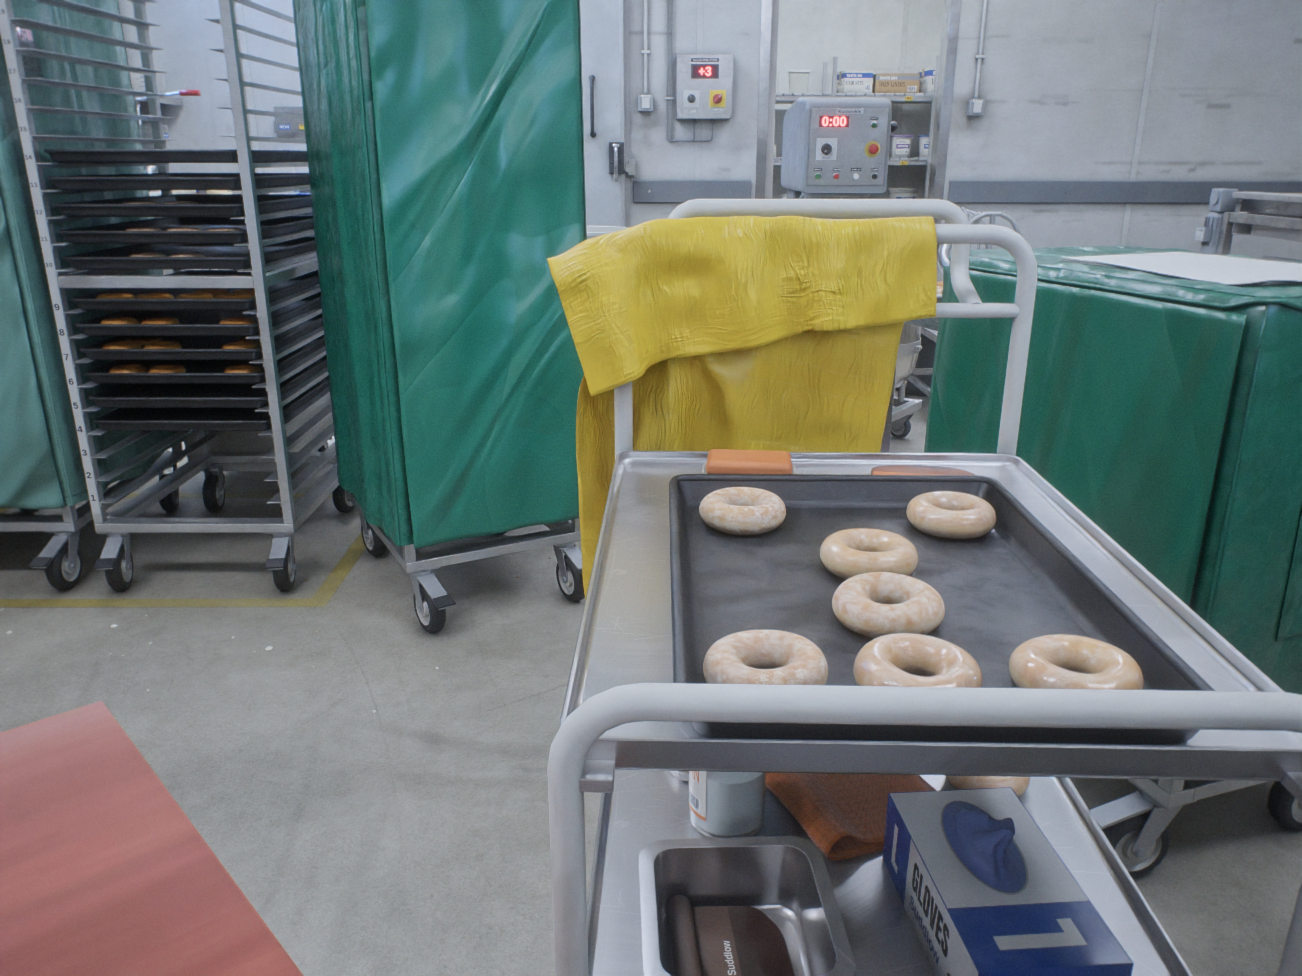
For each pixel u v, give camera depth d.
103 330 2.474
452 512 2.355
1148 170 5.555
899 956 0.849
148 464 2.980
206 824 1.735
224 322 2.501
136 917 0.484
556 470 2.456
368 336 2.295
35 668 2.262
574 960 0.662
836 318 1.181
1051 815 1.030
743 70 5.373
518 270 2.266
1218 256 1.750
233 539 3.024
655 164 5.525
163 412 2.747
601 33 5.223
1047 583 0.892
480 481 2.364
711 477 1.095
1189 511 1.390
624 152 5.416
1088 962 0.745
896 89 6.879
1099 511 1.544
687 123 5.458
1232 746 0.654
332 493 3.191
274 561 2.560
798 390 1.272
